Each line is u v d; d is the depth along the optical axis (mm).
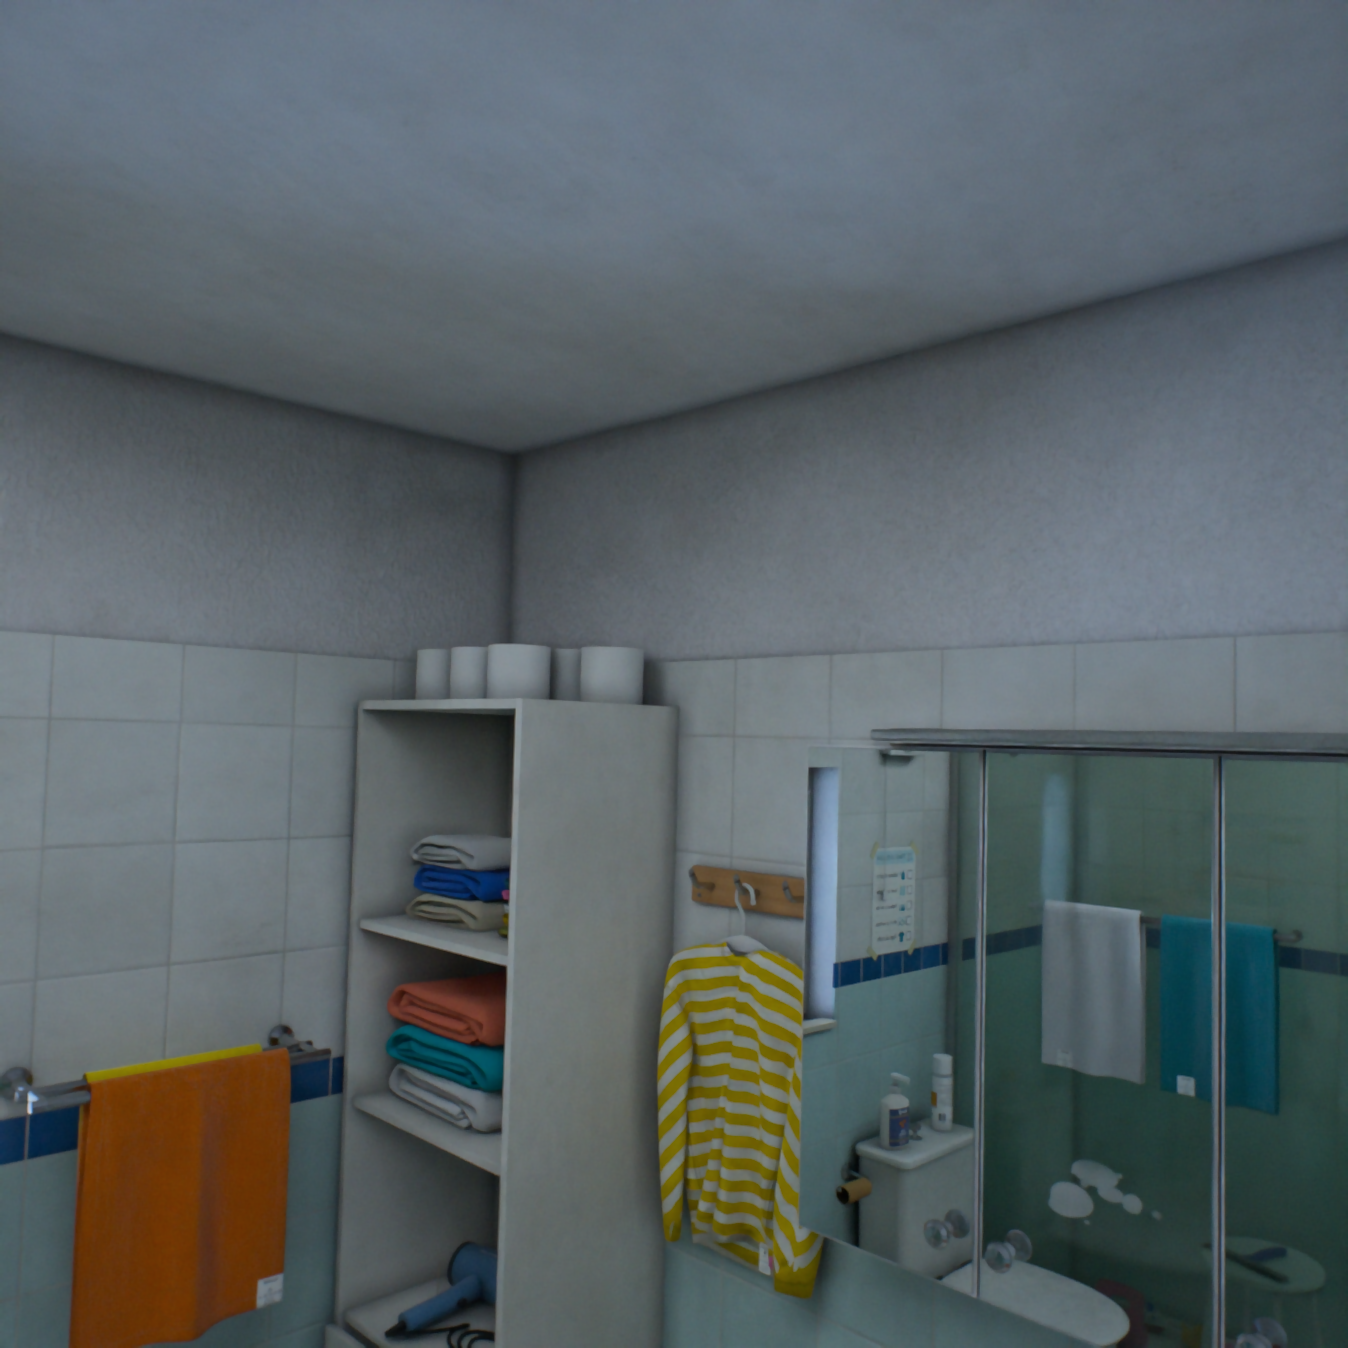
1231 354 1400
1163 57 984
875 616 1752
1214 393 1411
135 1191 1722
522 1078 1778
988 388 1635
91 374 1849
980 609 1625
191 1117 1765
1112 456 1499
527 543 2385
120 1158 1701
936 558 1681
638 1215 1941
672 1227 1876
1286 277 1360
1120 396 1496
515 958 1774
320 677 2107
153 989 1890
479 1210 2295
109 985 1843
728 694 1949
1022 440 1593
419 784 2218
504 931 1951
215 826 1967
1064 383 1553
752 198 1258
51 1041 1782
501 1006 1971
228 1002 1977
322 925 2100
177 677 1927
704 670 1992
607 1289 1890
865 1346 1684
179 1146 1758
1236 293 1399
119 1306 1699
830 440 1833
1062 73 1011
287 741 2060
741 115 1092
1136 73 1008
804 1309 1766
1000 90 1039
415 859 2156
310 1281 2071
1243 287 1394
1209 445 1412
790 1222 1714
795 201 1262
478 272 1477
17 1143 1747
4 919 1740
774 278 1472
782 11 935
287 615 2073
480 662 2055
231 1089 1822
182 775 1930
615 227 1337
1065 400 1550
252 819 2012
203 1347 1936
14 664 1756
